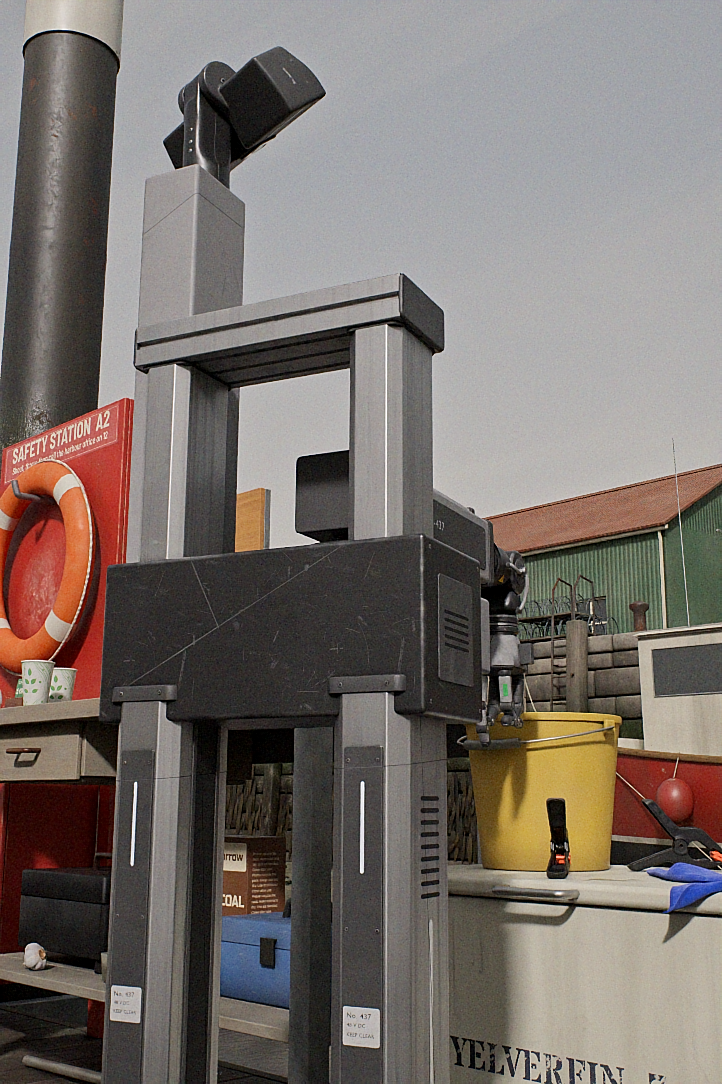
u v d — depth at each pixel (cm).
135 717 122.2
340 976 106.6
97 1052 309.8
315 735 206.9
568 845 180.7
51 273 485.0
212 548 131.4
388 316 118.8
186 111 151.3
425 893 109.7
